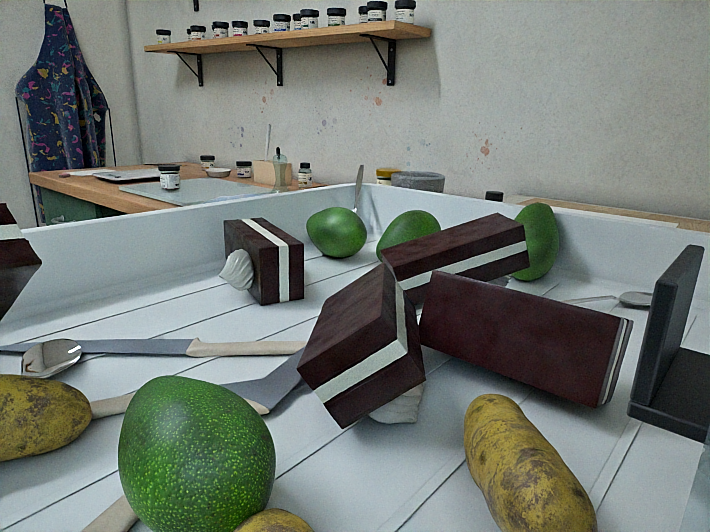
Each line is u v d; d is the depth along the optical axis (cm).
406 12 122.1
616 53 103.3
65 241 42.2
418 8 129.7
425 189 115.3
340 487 23.2
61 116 201.8
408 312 31.9
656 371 10.4
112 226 45.0
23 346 34.6
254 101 178.2
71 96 200.1
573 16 106.9
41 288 41.3
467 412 24.1
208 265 53.1
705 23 93.0
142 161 238.8
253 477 18.4
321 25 151.4
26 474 23.4
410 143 140.1
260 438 19.5
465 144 129.4
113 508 20.8
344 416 25.6
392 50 136.6
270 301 43.7
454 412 29.2
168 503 17.6
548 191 118.3
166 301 44.2
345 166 157.3
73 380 31.4
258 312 42.4
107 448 25.3
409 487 23.3
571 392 28.0
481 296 31.9
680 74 97.1
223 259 54.6
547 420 28.7
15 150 199.3
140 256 47.4
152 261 48.4
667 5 96.1
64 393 24.9
